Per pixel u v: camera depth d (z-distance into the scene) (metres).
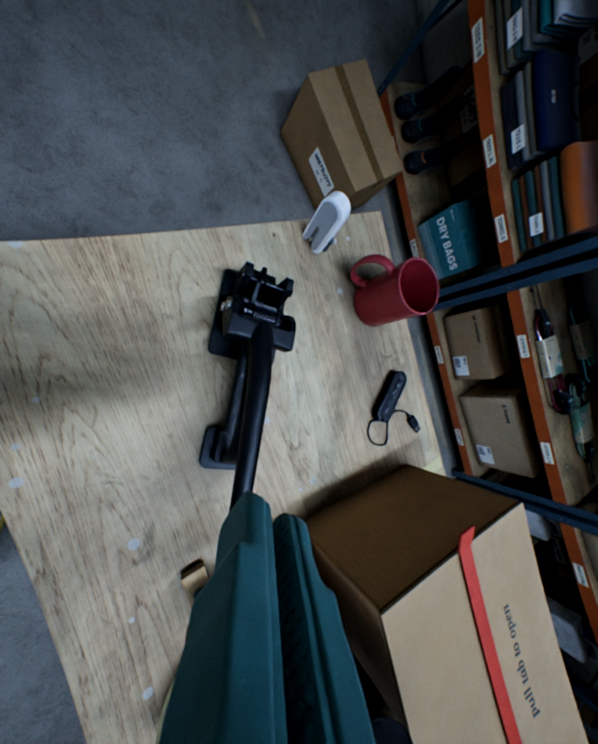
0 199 0.900
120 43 1.050
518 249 1.194
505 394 1.449
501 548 0.340
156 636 0.339
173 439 0.349
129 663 0.328
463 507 0.372
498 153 1.134
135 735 0.332
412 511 0.386
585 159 1.028
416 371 0.534
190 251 0.361
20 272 0.292
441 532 0.339
